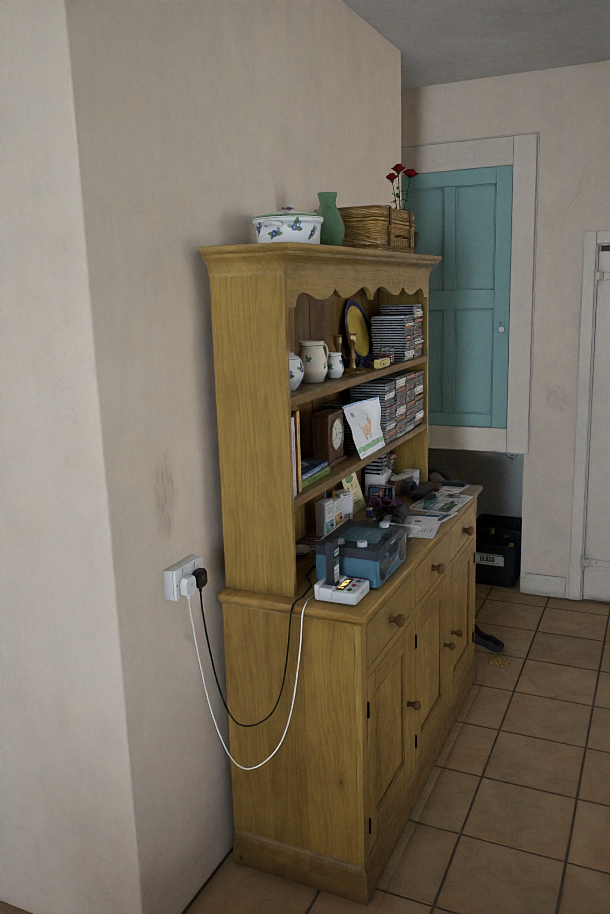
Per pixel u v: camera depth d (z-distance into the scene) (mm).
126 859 2141
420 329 3386
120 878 2166
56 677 2113
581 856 2534
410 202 4520
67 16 1693
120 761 2074
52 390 1915
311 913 2336
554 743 3159
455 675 3337
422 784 2882
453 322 4544
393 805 2593
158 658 2157
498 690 3585
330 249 2269
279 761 2404
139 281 1979
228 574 2380
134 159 1932
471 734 3241
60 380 1898
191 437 2243
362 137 3322
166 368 2110
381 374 2896
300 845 2436
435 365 4651
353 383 2638
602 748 3116
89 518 1948
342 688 2254
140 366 2004
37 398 1941
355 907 2353
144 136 1963
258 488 2273
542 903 2347
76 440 1915
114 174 1866
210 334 2304
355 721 2258
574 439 4410
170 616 2199
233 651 2394
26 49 1747
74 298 1830
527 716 3362
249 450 2260
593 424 4350
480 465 5384
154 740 2163
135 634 2053
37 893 2334
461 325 4539
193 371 2232
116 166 1871
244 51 2385
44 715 2163
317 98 2886
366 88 3331
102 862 2184
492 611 4453
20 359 1938
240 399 2238
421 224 4519
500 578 4799
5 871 2378
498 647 3886
